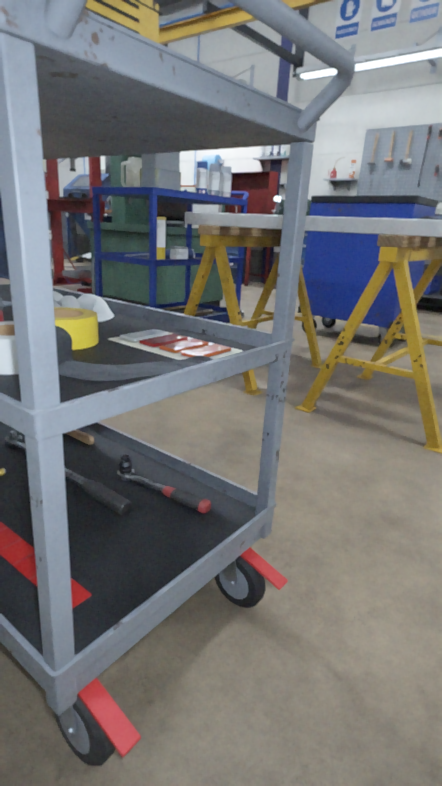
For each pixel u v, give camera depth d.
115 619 0.681
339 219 1.764
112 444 1.207
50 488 0.492
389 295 3.120
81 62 0.415
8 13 0.354
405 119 5.214
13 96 0.371
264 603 0.990
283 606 0.985
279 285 0.786
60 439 0.486
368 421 1.981
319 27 5.566
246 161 6.551
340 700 0.799
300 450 1.684
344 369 2.718
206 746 0.719
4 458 1.110
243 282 6.610
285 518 1.283
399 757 0.722
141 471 1.084
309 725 0.757
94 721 0.641
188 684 0.810
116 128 0.698
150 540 0.851
